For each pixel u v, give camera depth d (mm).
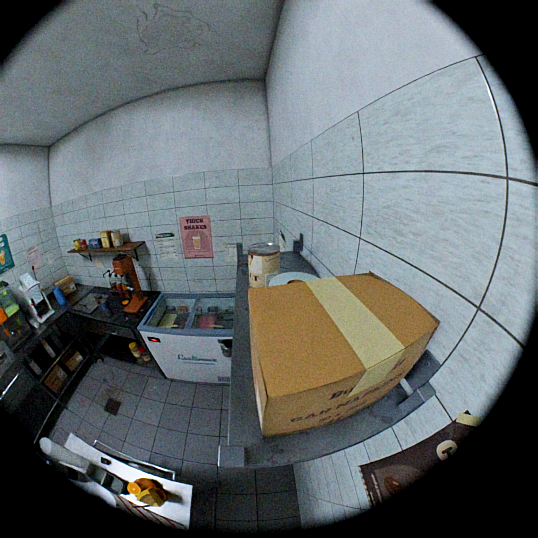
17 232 842
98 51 385
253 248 532
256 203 1509
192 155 1379
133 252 1617
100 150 1298
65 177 1336
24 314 766
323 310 162
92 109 1002
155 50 609
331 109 372
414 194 182
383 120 207
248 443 126
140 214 1509
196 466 508
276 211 1391
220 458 81
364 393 105
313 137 532
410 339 94
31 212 1064
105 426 616
